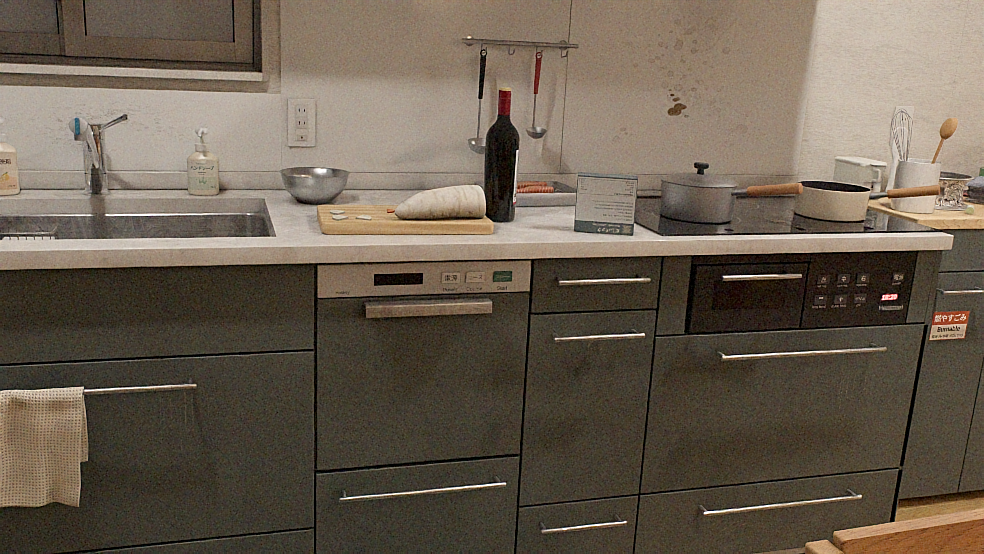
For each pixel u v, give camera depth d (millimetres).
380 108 2385
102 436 1777
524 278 1944
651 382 2101
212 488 1867
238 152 2313
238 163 2319
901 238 2165
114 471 1801
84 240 1723
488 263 1912
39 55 2229
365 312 1864
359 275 1840
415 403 1947
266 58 2270
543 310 1976
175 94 2236
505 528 2090
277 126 2323
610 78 2543
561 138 2547
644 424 2124
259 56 2321
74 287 1692
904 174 2487
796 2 2644
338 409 1901
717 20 2589
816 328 2202
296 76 2305
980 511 1012
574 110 2537
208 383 1809
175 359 1779
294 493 1921
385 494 1938
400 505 1999
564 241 1924
